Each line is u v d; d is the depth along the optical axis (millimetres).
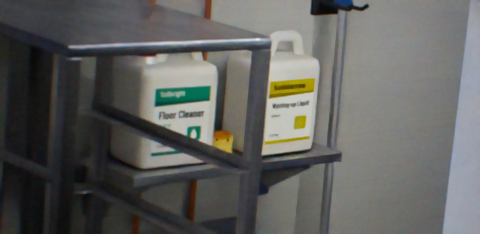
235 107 3071
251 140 2350
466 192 1018
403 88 3633
